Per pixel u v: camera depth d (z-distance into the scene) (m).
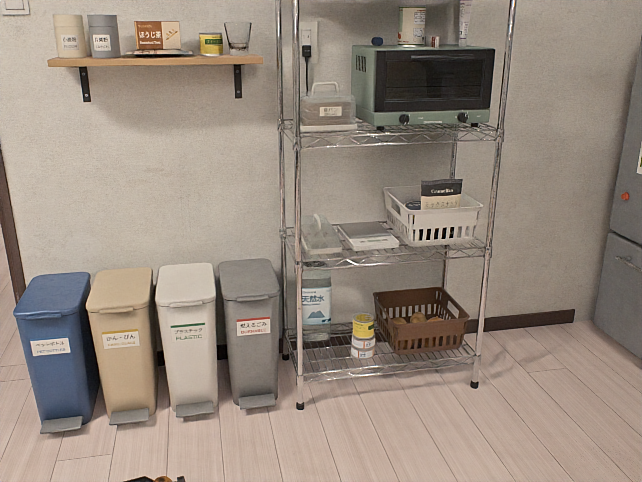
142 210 1.927
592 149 2.178
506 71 1.646
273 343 1.831
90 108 1.795
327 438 1.749
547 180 2.183
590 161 2.193
